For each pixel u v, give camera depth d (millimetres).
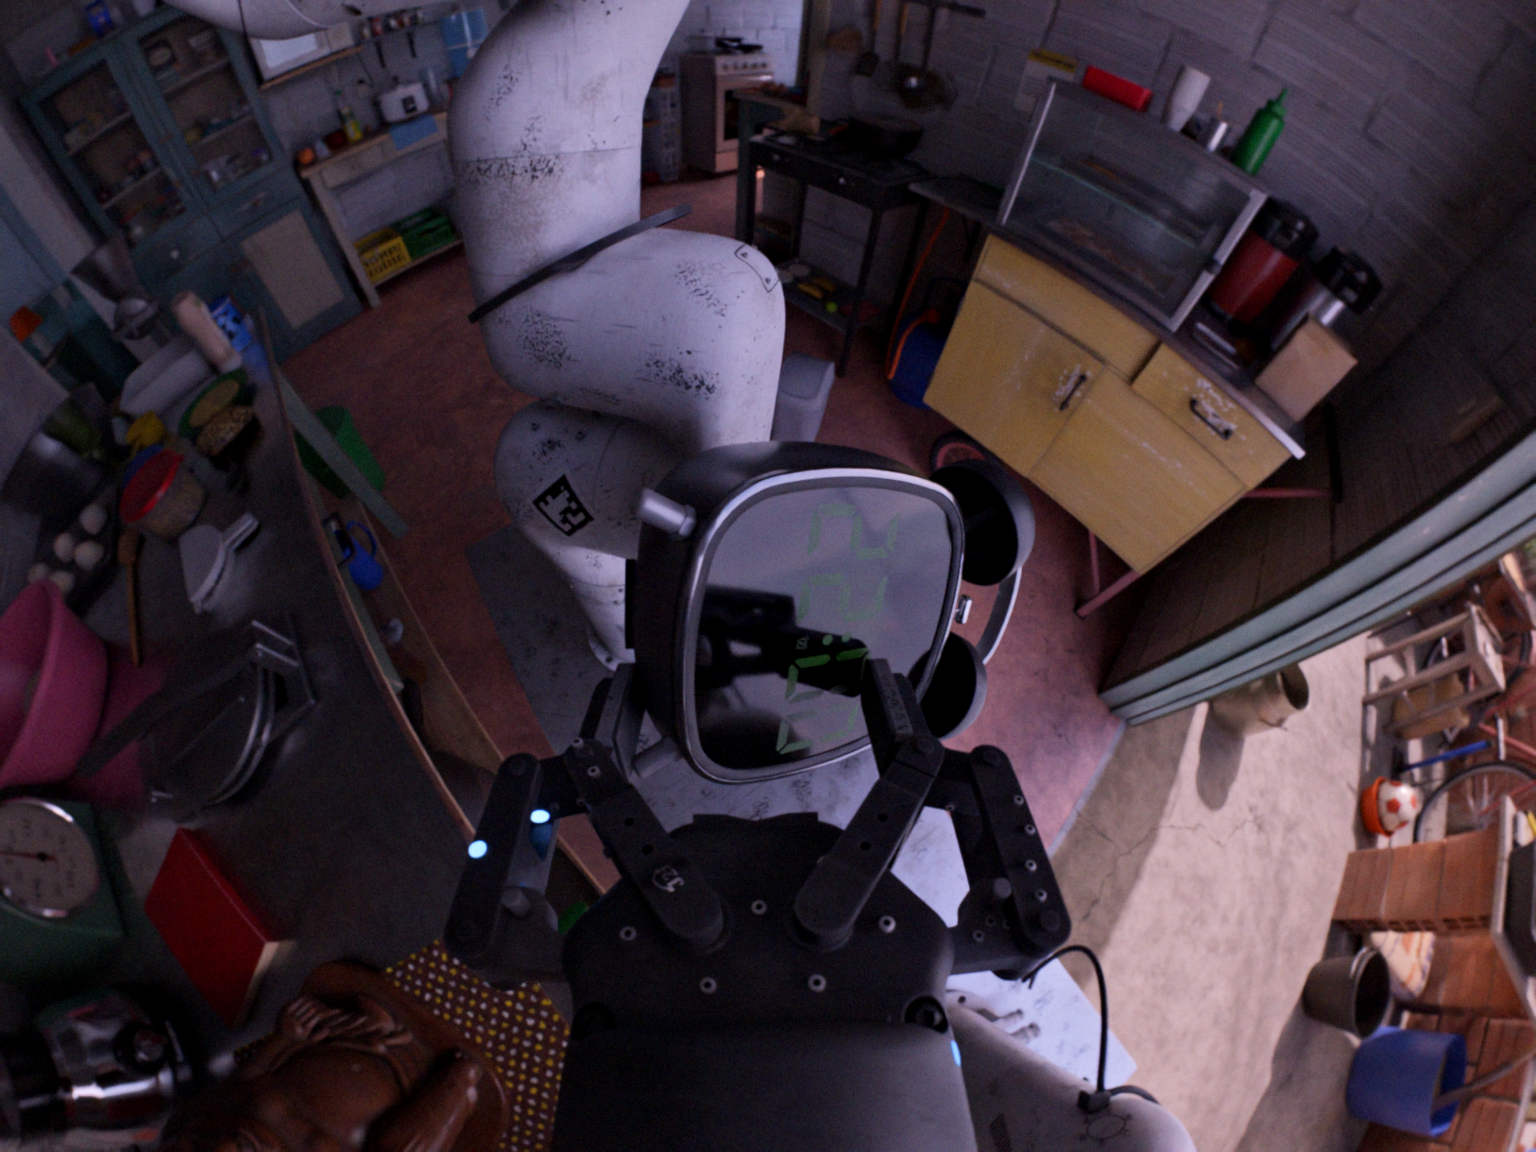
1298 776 1161
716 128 2558
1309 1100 586
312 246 1635
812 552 143
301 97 1256
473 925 82
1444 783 950
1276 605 713
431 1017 259
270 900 287
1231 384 692
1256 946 903
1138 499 1041
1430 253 412
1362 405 686
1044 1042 346
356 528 1158
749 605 139
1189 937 949
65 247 642
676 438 219
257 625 345
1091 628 1408
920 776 120
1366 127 376
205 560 405
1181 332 759
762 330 190
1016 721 1262
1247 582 880
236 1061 201
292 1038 189
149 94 604
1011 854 98
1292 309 689
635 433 264
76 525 432
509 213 152
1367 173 438
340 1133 143
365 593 1070
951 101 1108
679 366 184
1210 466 840
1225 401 727
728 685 147
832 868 92
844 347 1737
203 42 690
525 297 178
